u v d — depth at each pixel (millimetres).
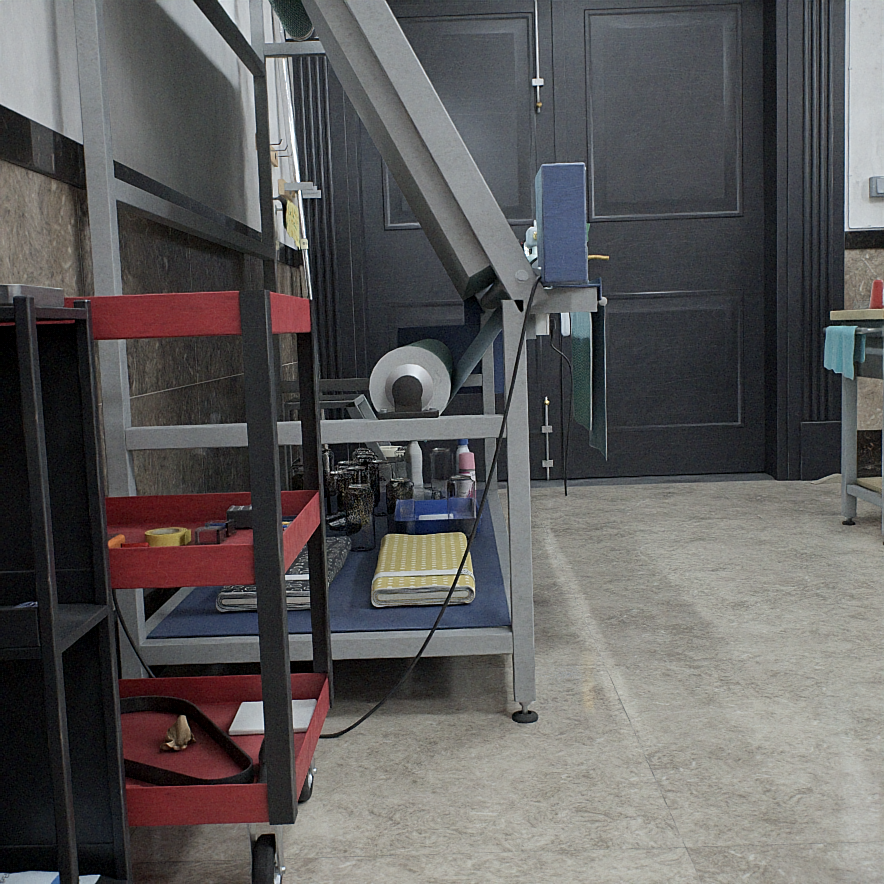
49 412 1187
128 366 2164
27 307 1003
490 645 1927
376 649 1931
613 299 4801
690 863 1417
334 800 1648
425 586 2100
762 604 2681
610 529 3726
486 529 2894
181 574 1243
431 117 1827
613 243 4776
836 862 1406
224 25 2895
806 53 4464
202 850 1503
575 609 2699
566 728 1907
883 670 2154
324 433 1889
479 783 1690
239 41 3067
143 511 1651
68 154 1838
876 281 3387
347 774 1743
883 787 1623
